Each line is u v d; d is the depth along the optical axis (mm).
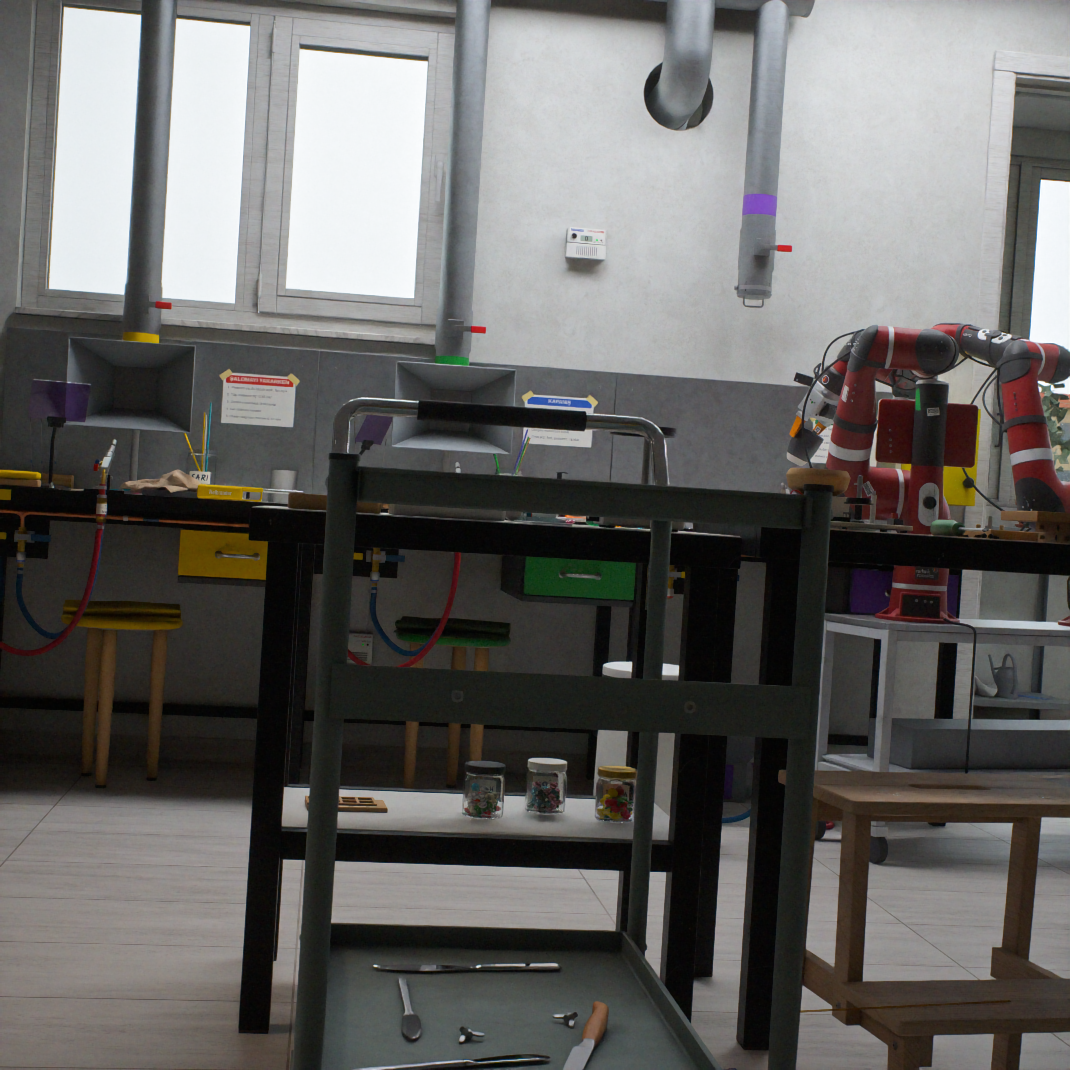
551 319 4905
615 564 4303
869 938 3185
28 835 3645
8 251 4702
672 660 4977
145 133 4599
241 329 4768
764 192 4825
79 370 4486
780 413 4985
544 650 4926
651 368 4948
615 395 4923
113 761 4693
